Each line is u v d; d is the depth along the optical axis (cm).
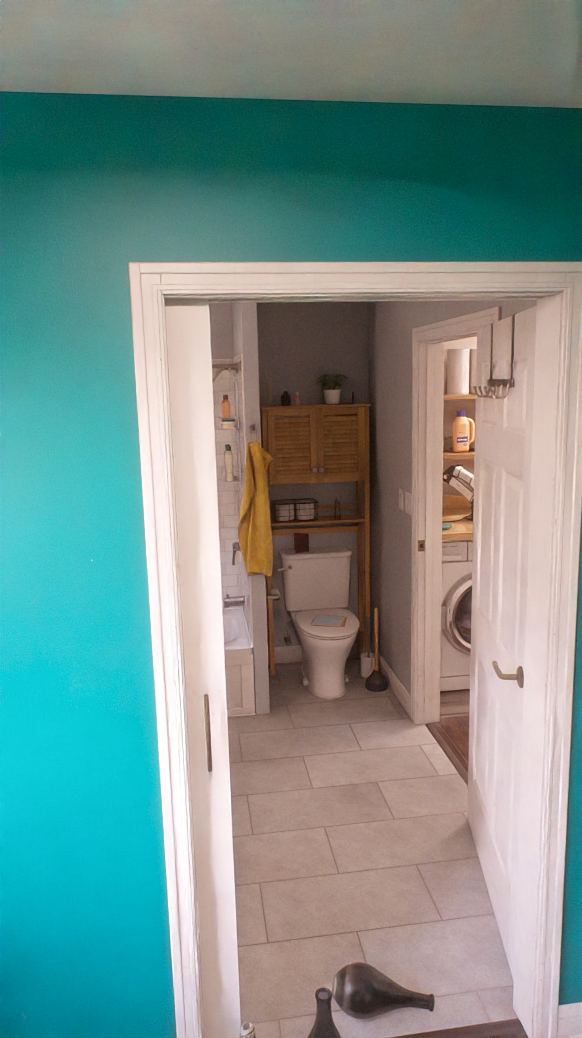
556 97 156.7
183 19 119.6
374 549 477.0
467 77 145.3
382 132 158.1
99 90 147.2
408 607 405.8
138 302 155.6
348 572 470.2
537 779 194.4
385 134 158.3
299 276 159.9
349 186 159.1
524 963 208.4
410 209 161.8
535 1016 204.1
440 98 155.7
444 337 330.0
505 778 235.3
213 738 181.6
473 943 243.5
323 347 461.5
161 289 156.1
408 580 403.2
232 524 472.2
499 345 235.8
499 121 161.2
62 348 156.5
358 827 308.6
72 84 144.0
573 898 200.1
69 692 169.9
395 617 433.9
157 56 132.7
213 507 171.5
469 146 161.2
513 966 226.0
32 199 150.6
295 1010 219.1
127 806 176.9
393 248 162.7
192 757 181.7
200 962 187.5
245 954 241.2
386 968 234.0
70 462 160.9
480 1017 215.2
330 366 464.2
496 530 244.0
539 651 189.6
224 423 415.1
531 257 167.5
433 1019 214.9
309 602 470.2
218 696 179.8
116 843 178.2
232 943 192.4
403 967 234.2
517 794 217.8
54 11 116.1
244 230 157.6
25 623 165.7
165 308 162.2
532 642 193.3
